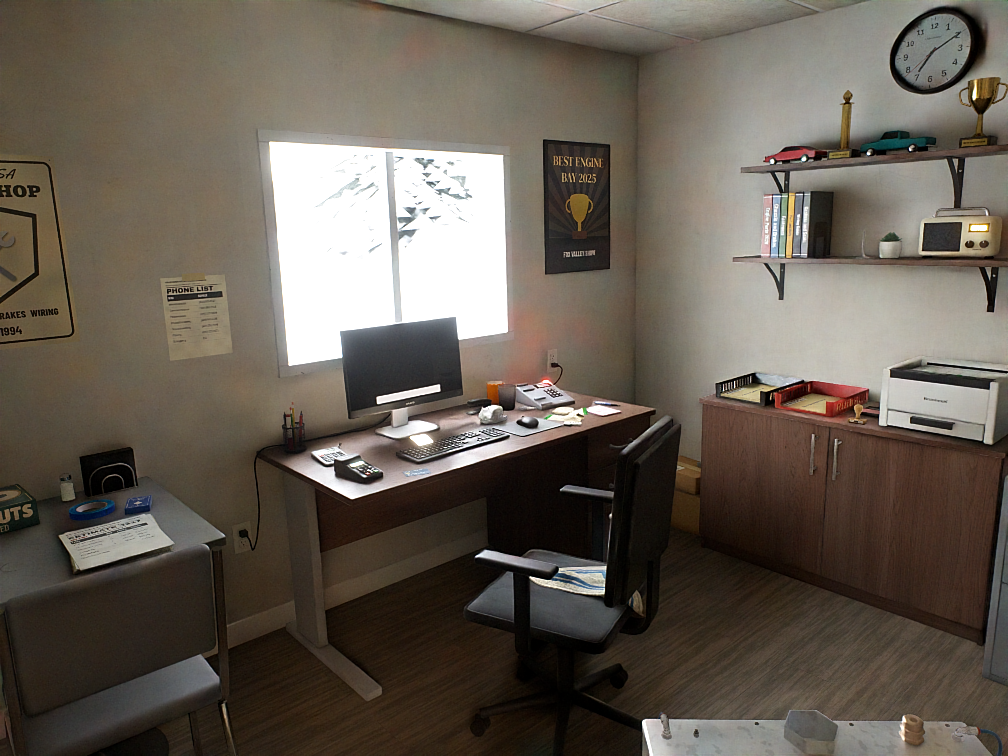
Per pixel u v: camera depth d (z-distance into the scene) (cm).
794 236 312.9
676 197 380.4
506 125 332.1
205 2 240.7
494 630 282.8
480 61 317.7
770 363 355.0
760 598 301.1
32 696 142.3
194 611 159.4
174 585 154.8
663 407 407.7
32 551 189.4
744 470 323.3
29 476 225.3
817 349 336.3
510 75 329.8
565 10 298.2
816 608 292.2
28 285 218.3
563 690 224.3
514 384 357.1
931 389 263.6
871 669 251.8
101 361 234.3
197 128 244.2
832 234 323.2
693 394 391.3
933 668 251.4
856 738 100.0
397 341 282.8
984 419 252.4
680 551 346.2
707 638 273.3
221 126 249.3
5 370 217.5
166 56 235.1
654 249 395.8
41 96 214.4
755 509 322.2
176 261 245.4
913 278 301.2
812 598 300.0
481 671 256.9
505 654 266.7
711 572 324.6
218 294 256.1
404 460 255.6
